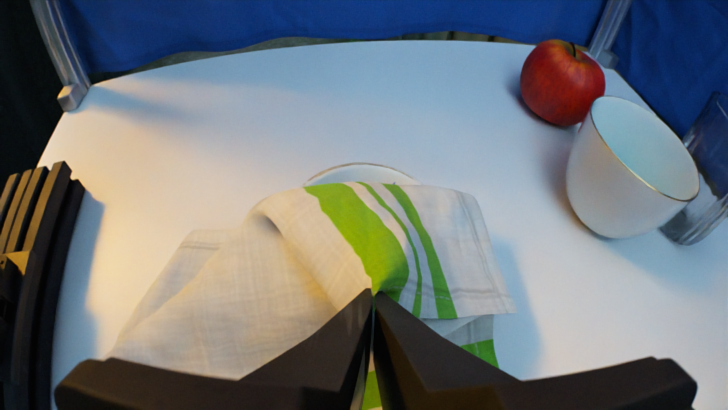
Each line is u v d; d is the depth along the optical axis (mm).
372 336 90
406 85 267
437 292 119
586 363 144
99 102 247
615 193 149
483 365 55
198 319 132
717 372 130
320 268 118
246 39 291
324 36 307
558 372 142
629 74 318
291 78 266
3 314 97
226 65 277
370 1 280
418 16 311
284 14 290
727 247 190
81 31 237
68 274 155
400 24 310
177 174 202
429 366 55
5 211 143
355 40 1809
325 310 132
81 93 248
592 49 344
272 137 224
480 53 312
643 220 146
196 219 183
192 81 262
